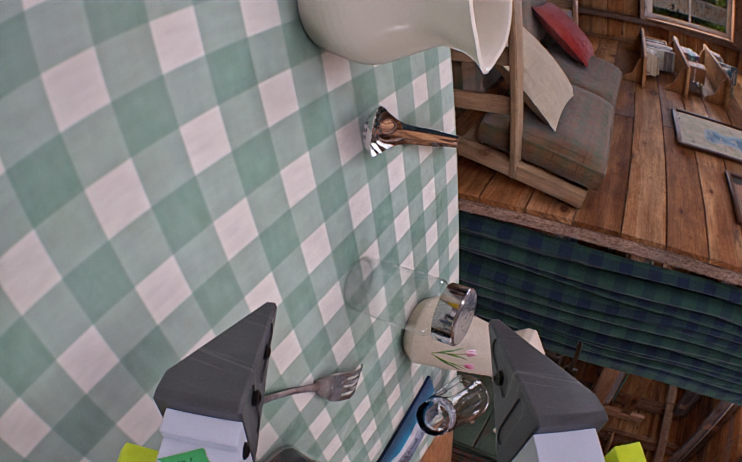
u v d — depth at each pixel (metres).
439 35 0.186
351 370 0.358
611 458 0.105
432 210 0.417
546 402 0.118
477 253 1.596
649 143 1.606
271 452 0.285
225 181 0.201
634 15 3.009
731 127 1.666
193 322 0.203
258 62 0.197
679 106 1.924
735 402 1.200
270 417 0.275
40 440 0.130
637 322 1.324
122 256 0.161
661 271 1.179
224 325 0.222
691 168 1.416
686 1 3.347
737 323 1.050
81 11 0.114
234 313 0.227
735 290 1.026
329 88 0.248
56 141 0.123
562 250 1.346
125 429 0.173
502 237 1.451
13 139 0.107
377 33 0.193
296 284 0.268
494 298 1.655
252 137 0.208
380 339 0.390
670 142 1.600
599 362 1.549
